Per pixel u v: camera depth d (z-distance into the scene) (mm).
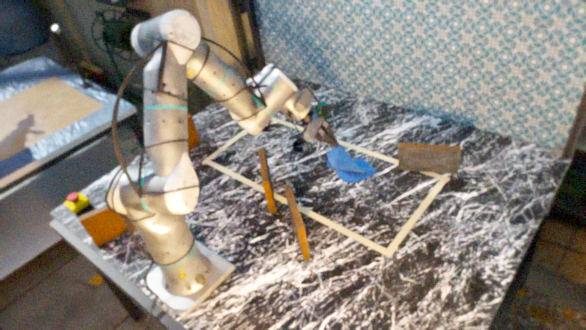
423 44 1638
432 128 1744
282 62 2212
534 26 1357
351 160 1546
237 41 2703
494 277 1197
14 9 3951
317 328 1155
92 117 2326
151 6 2882
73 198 1598
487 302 1145
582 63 1332
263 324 1186
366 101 1963
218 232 1472
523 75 1467
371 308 1177
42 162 2105
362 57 1861
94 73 4166
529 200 1389
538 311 1914
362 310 1176
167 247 1161
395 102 1890
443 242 1310
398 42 1703
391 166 1604
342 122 1864
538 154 1544
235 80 1256
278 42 2144
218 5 2479
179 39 1037
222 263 1346
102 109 2379
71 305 2300
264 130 1893
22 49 4116
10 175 2020
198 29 1078
